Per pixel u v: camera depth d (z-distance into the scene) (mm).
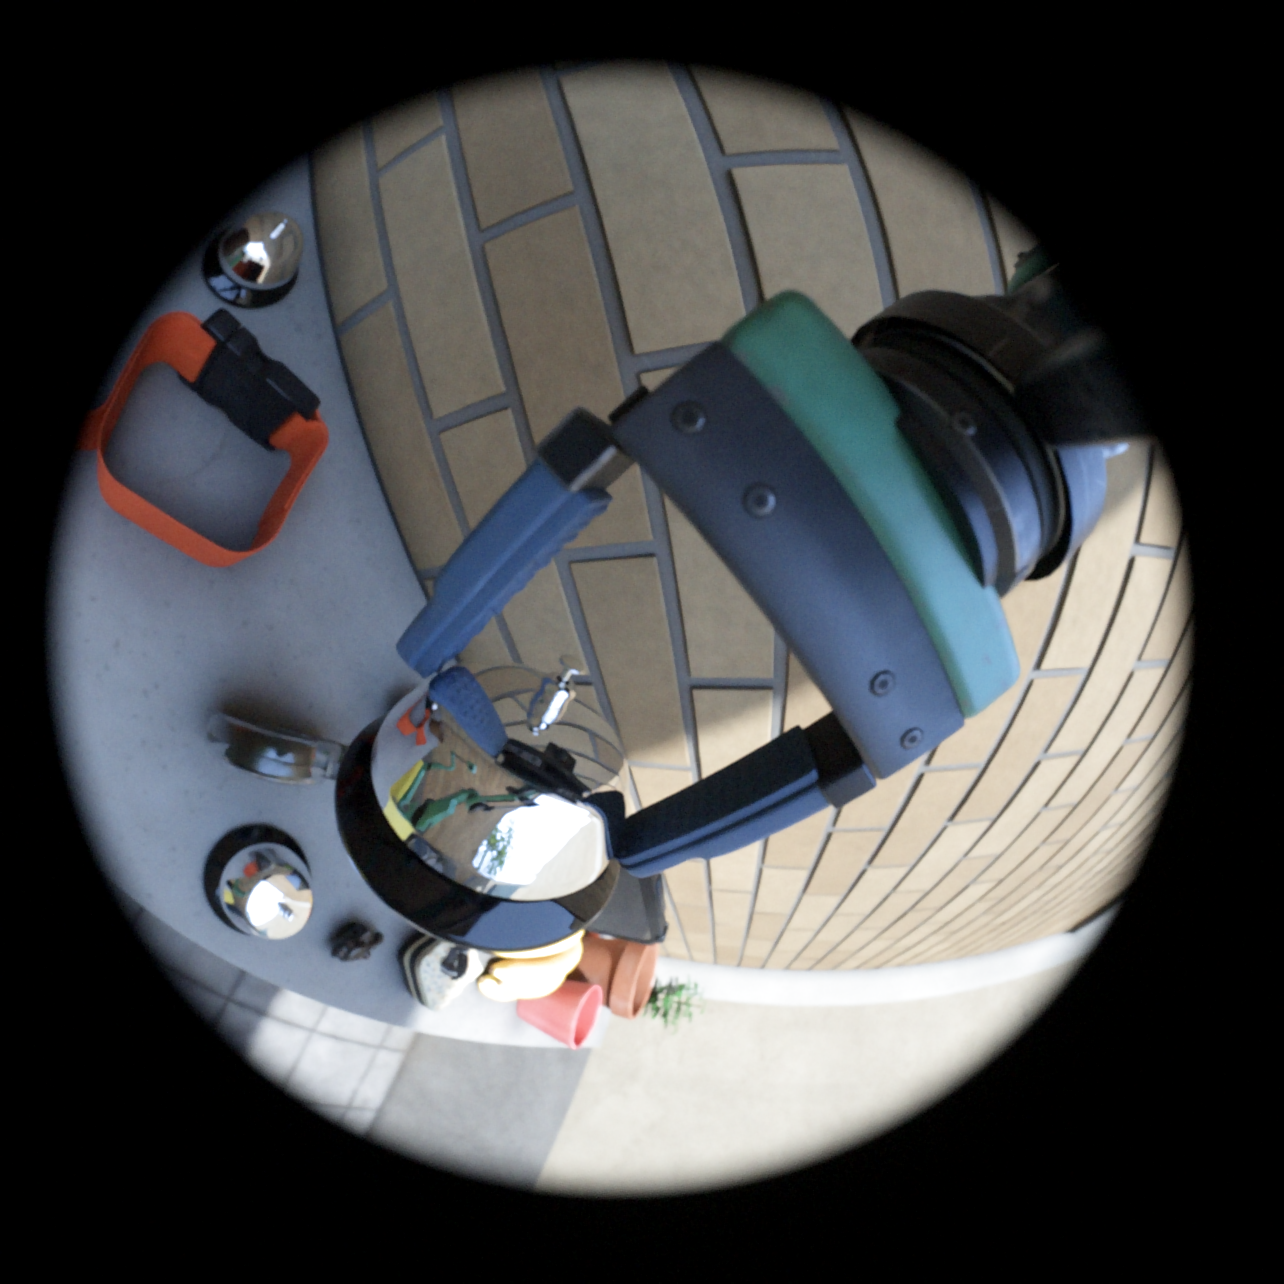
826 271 130
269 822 176
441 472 265
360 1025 616
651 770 389
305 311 175
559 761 77
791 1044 652
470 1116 527
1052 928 479
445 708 76
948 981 615
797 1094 503
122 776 88
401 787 67
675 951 916
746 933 676
